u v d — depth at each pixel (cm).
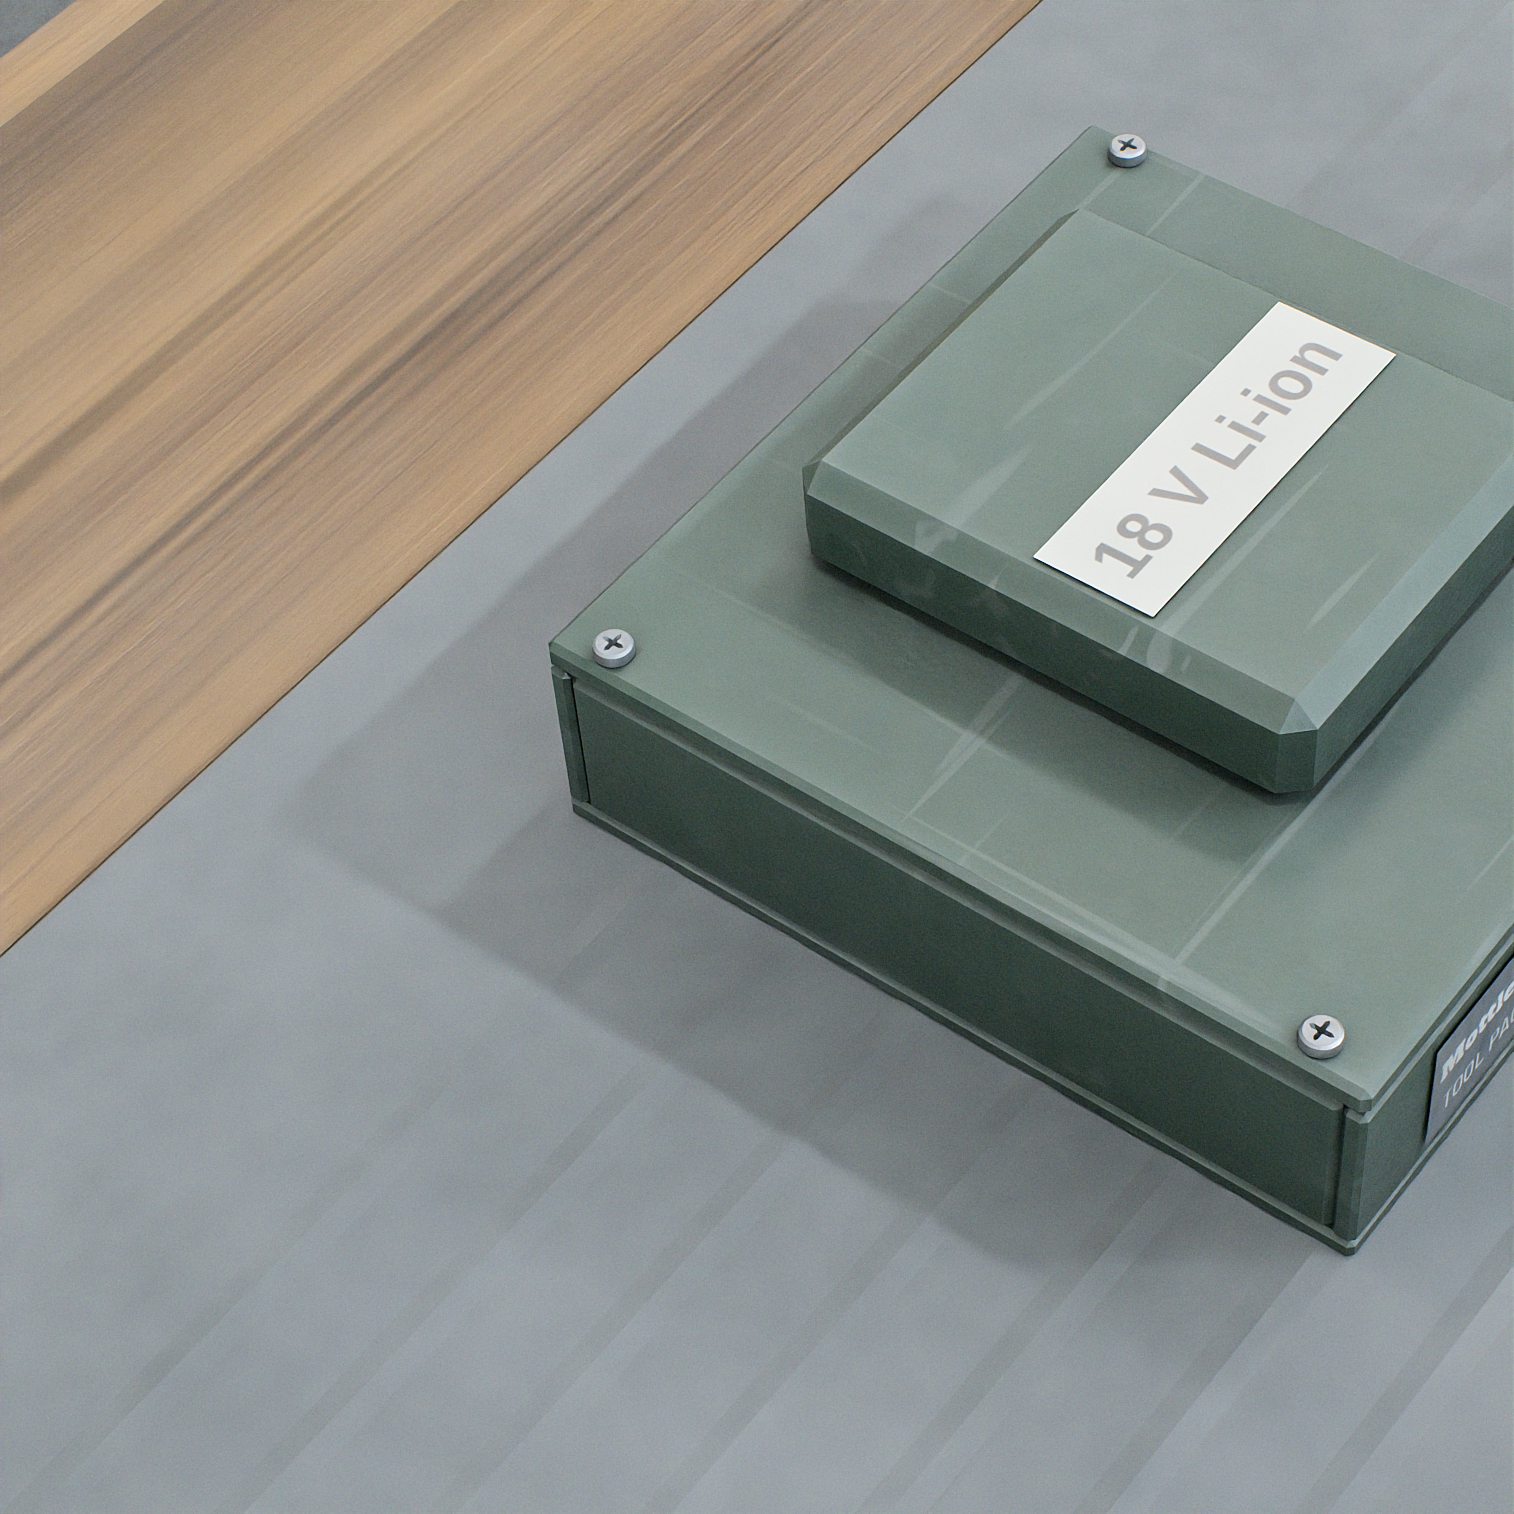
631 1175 42.4
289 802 46.3
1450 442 42.4
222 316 52.9
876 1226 41.8
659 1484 39.9
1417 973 39.7
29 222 54.4
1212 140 53.1
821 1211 42.0
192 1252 42.2
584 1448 40.2
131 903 45.5
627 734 43.7
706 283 52.6
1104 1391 40.2
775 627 43.4
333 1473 40.2
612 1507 39.7
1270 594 41.1
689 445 49.9
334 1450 40.4
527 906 45.0
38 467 51.1
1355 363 43.3
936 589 42.6
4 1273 42.2
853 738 42.3
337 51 56.5
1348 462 42.3
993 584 41.8
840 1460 39.9
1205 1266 41.2
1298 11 54.8
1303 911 40.3
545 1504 39.8
